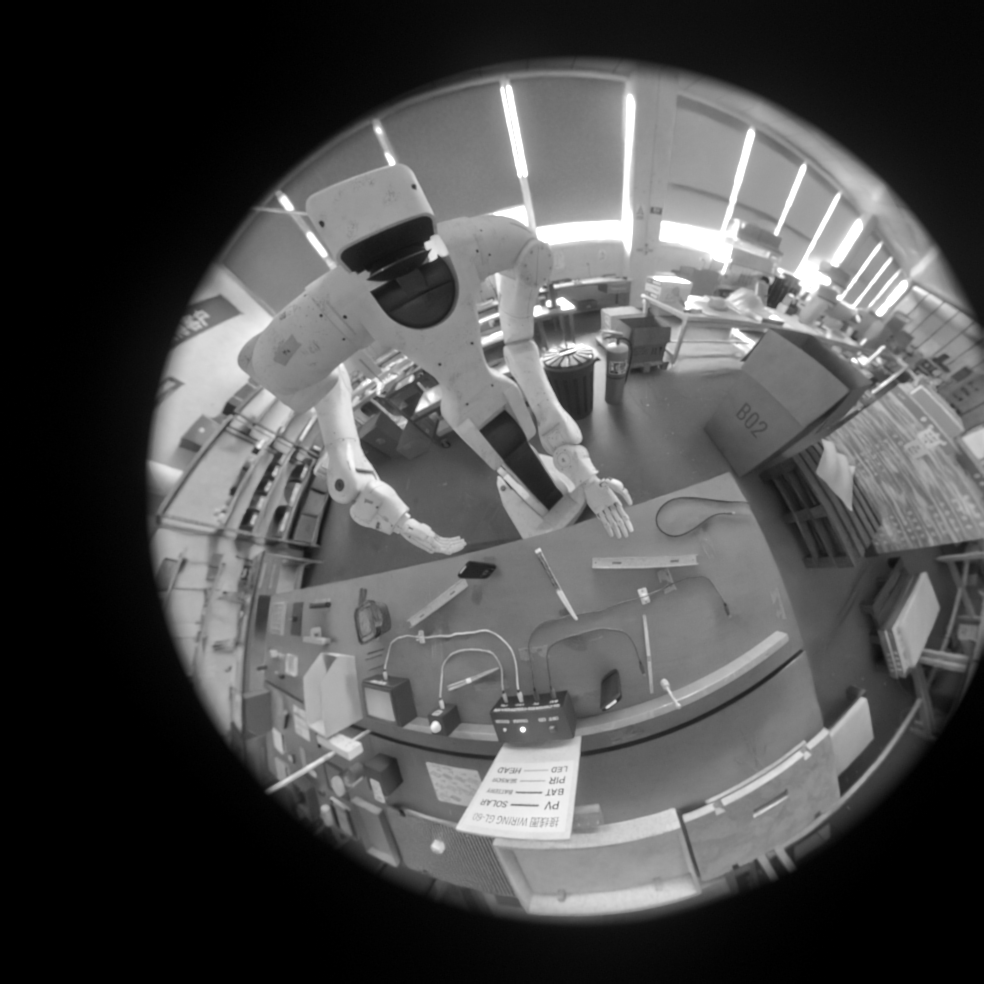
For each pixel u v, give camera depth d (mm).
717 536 487
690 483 1378
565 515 1039
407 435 1827
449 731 258
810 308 1541
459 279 160
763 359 743
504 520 1401
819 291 1855
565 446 445
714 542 481
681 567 467
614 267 2352
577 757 211
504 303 291
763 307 1507
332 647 376
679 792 174
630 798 184
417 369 1074
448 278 157
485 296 2343
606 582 475
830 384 466
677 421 1654
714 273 2130
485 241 139
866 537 617
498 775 167
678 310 1468
